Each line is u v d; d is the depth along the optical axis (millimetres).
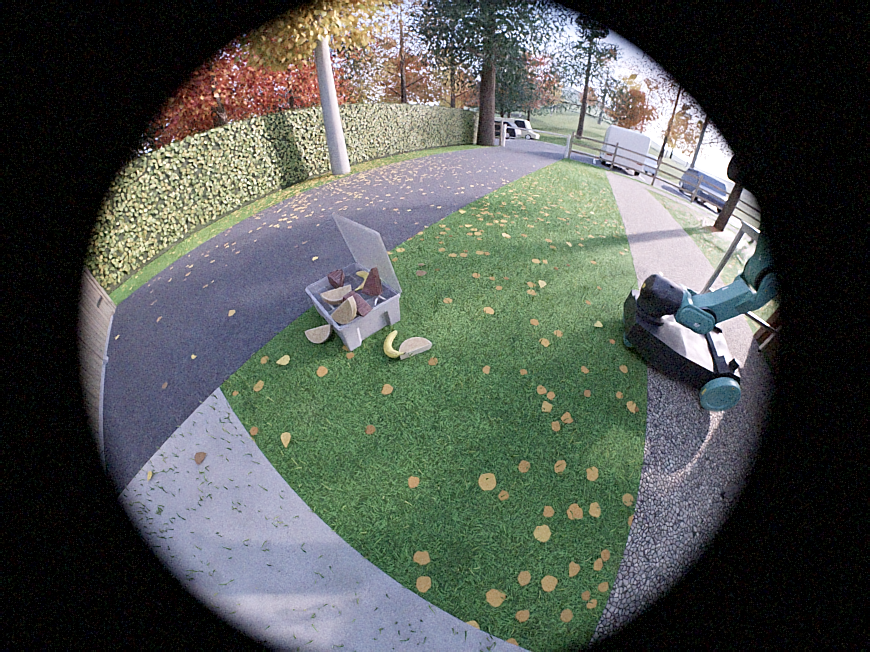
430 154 5504
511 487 624
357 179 3451
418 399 846
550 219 2049
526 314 1131
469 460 692
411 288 1256
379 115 4513
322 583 428
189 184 2267
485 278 1337
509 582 434
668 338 773
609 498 539
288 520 544
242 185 3008
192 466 606
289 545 492
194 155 2105
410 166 4064
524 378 889
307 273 1447
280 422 773
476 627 354
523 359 950
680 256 1751
